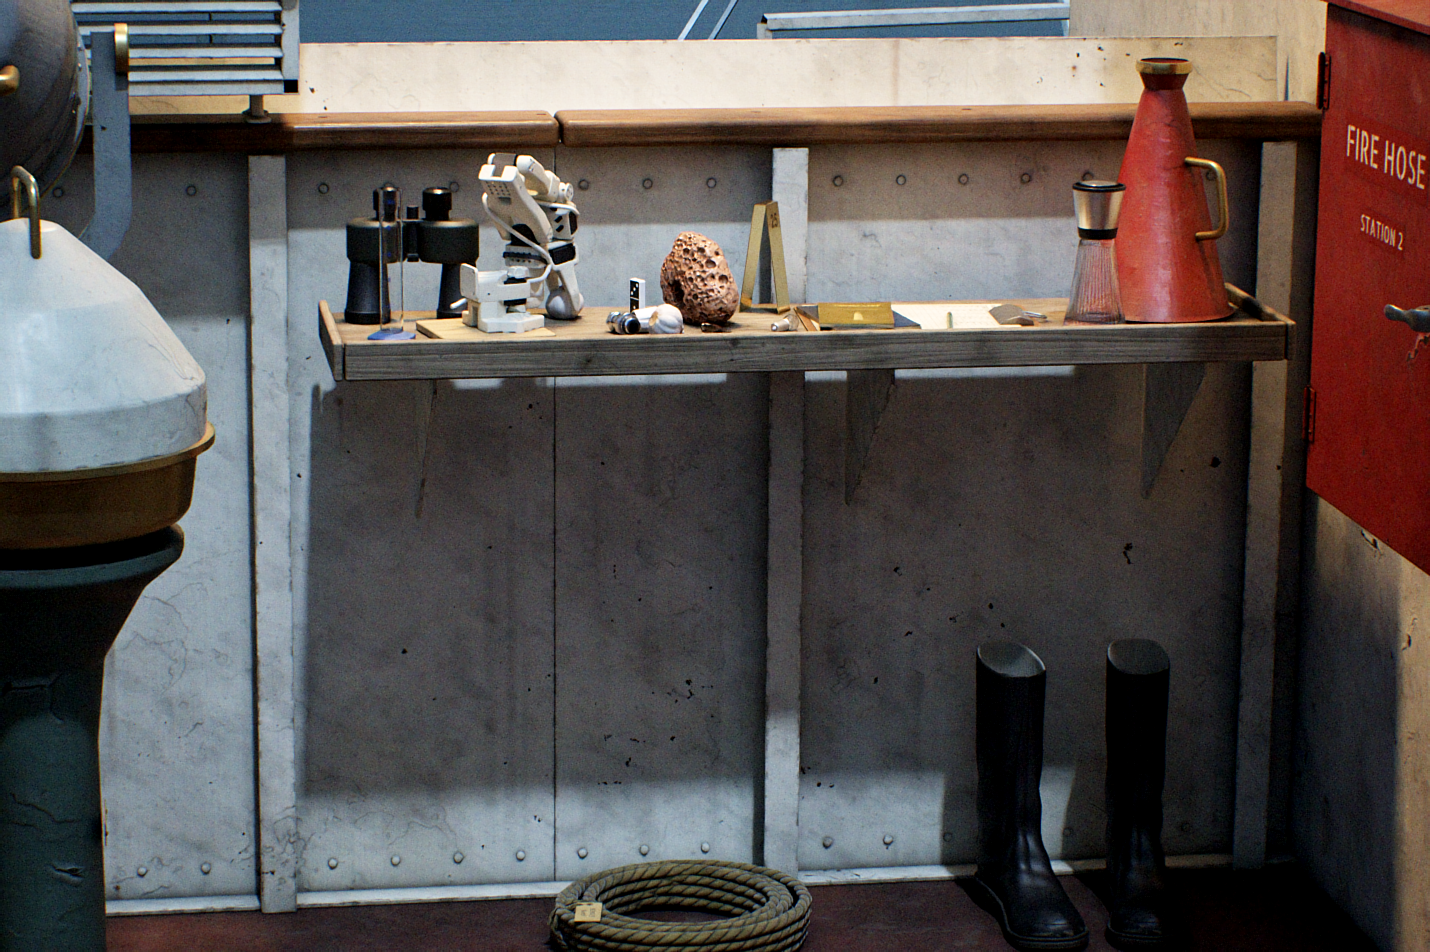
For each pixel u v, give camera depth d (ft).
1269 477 18.462
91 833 11.882
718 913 18.219
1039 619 18.667
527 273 17.055
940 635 18.605
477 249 17.286
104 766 18.094
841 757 18.664
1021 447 18.459
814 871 18.749
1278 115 18.061
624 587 18.301
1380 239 15.269
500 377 16.696
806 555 18.409
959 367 17.015
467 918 18.118
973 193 18.143
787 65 18.379
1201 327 17.145
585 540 18.220
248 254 17.666
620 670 18.390
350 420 17.913
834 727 18.624
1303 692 18.833
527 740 18.394
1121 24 21.770
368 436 17.943
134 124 17.256
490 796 18.427
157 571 11.586
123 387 11.290
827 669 18.553
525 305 17.058
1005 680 17.939
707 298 17.203
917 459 18.390
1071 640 18.717
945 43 18.489
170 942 17.760
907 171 18.069
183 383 11.486
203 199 17.578
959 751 18.753
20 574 11.325
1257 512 18.492
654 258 17.970
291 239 17.682
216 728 18.139
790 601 18.220
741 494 18.291
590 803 18.514
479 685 18.296
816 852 18.752
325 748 18.245
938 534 18.490
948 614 18.588
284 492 17.718
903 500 18.425
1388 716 17.607
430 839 18.427
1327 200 15.908
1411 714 17.299
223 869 18.297
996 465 18.459
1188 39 18.676
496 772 18.405
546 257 17.058
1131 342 17.108
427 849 18.436
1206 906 18.381
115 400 11.254
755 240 17.626
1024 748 17.993
